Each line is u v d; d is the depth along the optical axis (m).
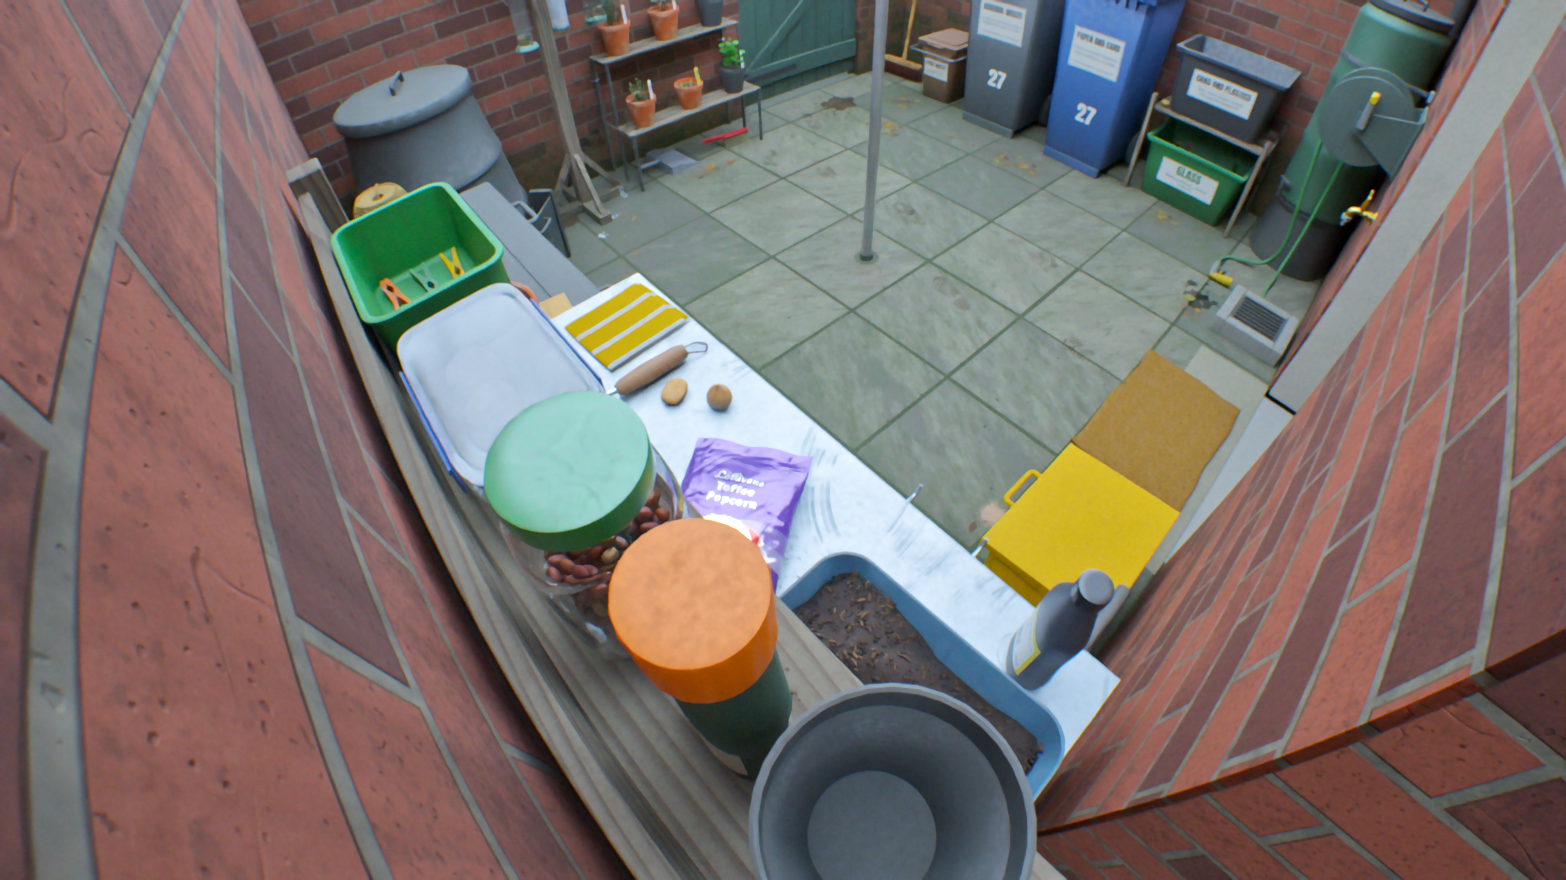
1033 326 2.277
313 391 0.312
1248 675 0.426
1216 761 0.362
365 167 1.860
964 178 3.005
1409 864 0.223
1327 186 2.130
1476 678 0.178
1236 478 1.796
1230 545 0.873
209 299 0.206
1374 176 2.066
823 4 3.441
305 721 0.114
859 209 2.817
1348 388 0.743
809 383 2.108
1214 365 2.126
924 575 0.739
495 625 0.302
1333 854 0.265
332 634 0.158
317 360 0.369
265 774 0.089
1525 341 0.287
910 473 1.858
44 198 0.106
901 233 2.683
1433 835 0.205
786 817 0.203
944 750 0.211
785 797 0.202
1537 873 0.164
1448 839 0.199
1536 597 0.168
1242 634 0.516
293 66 1.864
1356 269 1.588
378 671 0.174
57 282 0.100
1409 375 0.499
